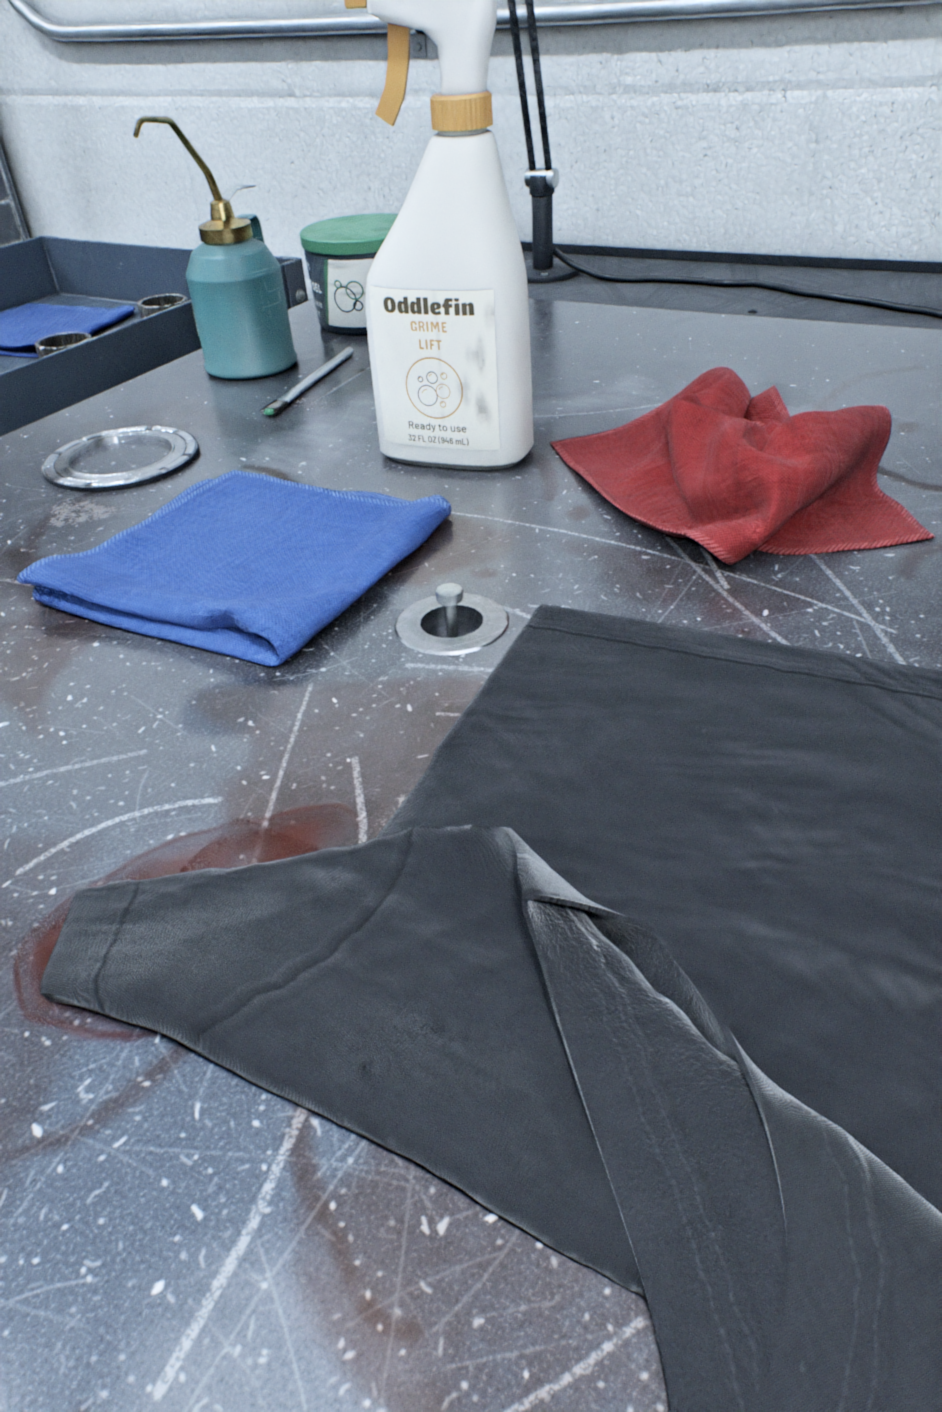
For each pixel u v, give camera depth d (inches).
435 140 22.58
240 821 15.97
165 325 39.72
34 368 35.20
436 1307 10.06
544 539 23.05
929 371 29.94
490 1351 9.72
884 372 30.14
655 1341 9.71
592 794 15.73
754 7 36.31
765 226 40.65
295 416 30.46
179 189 53.83
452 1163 10.73
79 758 17.55
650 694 17.74
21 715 18.71
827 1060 11.79
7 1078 12.49
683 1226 10.02
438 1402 9.42
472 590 21.39
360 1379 9.61
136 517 25.36
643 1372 9.51
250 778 16.81
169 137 52.38
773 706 17.24
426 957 13.17
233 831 15.79
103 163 55.40
